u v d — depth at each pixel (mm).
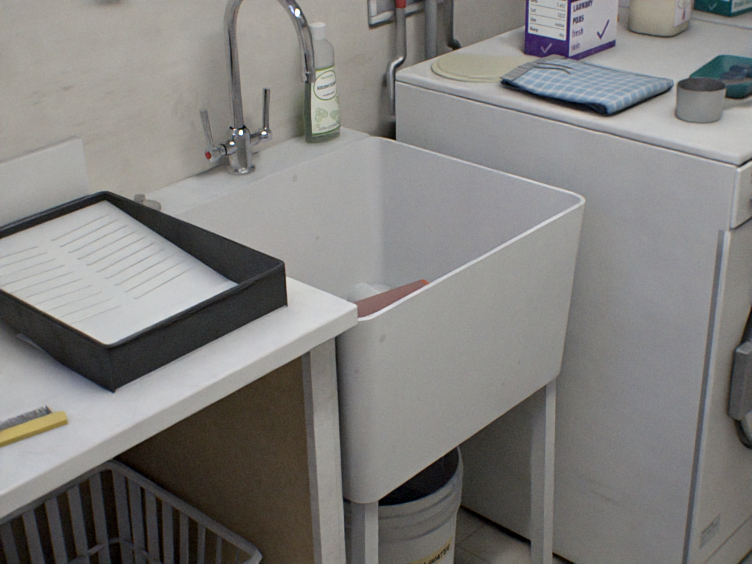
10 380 1490
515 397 2089
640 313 2155
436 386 1883
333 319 1614
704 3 2678
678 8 2495
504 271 1917
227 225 2129
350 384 1749
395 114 2479
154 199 2096
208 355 1532
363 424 1785
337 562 1873
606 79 2181
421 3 2511
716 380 2112
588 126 2089
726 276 2013
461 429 1988
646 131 2019
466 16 2657
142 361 1476
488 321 1933
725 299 2038
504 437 2510
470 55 2402
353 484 1849
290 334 1575
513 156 2227
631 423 2261
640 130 2025
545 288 2036
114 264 1717
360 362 1726
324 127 2304
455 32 2645
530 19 2394
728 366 2134
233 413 1907
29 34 1868
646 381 2201
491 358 1981
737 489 2351
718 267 2011
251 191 2152
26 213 1935
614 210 2114
